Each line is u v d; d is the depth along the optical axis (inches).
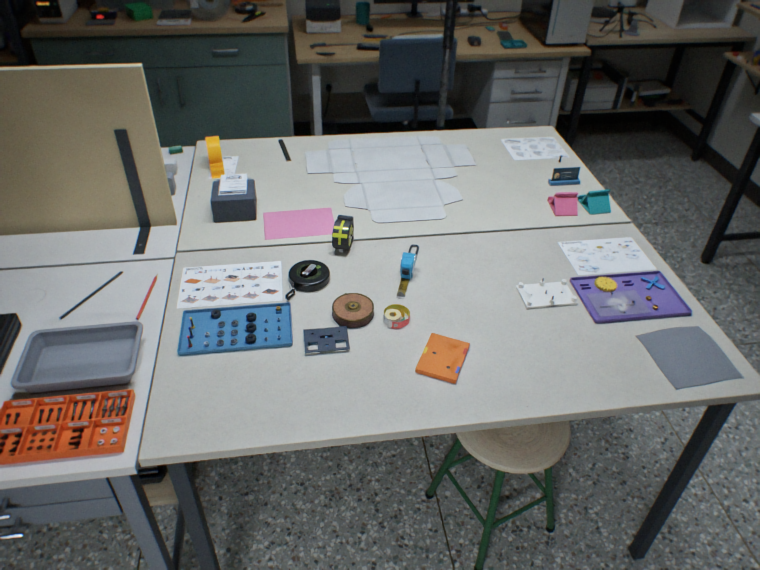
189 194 73.19
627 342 55.41
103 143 62.23
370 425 47.53
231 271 61.92
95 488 47.92
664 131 161.78
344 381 50.95
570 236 68.33
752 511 76.53
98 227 68.17
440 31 129.13
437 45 114.93
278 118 126.20
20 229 66.92
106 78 58.28
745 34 130.32
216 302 58.20
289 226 68.45
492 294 60.17
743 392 51.12
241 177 70.71
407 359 53.08
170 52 114.97
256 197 71.72
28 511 48.51
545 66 125.47
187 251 64.79
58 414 48.12
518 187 76.43
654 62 155.71
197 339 54.17
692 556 71.82
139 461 44.81
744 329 102.58
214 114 123.69
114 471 45.09
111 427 47.53
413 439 83.66
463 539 72.73
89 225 67.85
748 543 73.24
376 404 49.15
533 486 78.49
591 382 51.55
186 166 80.04
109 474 45.22
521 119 132.25
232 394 49.58
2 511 46.18
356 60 116.24
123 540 71.59
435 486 74.81
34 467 44.81
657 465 81.41
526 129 89.48
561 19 119.30
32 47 110.94
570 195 71.55
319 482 78.17
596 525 74.54
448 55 101.14
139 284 61.23
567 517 75.27
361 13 129.59
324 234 67.41
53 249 65.37
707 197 135.85
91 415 48.18
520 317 57.66
